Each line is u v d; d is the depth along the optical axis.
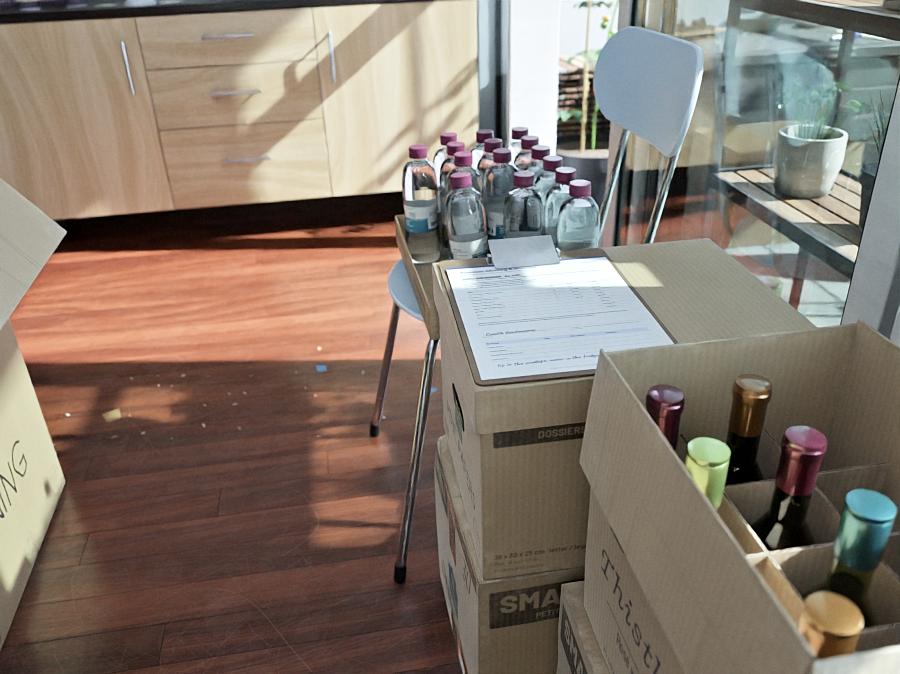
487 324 0.891
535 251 1.050
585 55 2.490
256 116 2.579
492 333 0.871
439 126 2.695
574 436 0.829
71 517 1.509
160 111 2.522
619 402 0.670
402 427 1.735
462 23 2.548
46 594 1.338
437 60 2.590
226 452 1.675
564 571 0.923
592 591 0.825
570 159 2.610
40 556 1.419
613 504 0.684
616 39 1.336
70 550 1.430
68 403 1.867
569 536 0.897
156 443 1.713
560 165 1.222
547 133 2.469
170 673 1.190
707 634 0.525
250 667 1.195
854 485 0.726
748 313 0.901
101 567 1.390
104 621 1.282
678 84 1.152
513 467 0.837
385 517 1.480
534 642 0.971
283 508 1.512
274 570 1.370
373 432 1.700
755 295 0.942
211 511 1.511
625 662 0.738
